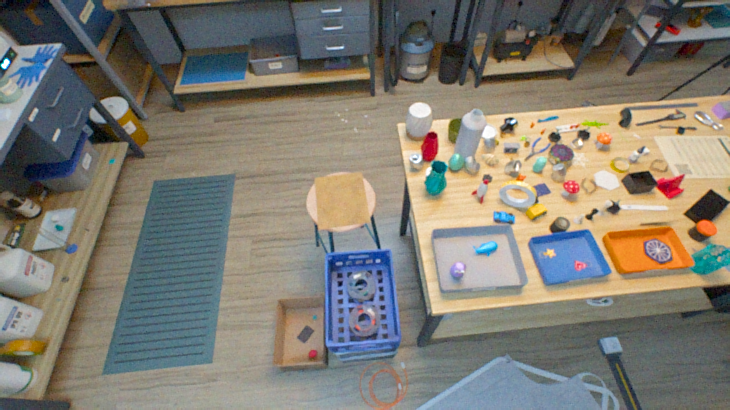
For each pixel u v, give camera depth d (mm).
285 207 2355
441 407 1735
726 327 1906
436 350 1873
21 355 1685
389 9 2330
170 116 2819
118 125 2332
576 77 2968
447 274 1150
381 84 2969
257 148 2627
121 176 2515
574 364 1825
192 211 2345
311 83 2992
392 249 2181
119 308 2022
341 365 1844
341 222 1557
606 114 1512
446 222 1254
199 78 2720
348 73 2746
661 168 1359
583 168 1366
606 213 1261
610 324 1925
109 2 2048
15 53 1802
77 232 2069
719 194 1259
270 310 2000
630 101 2809
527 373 1808
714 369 1801
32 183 2262
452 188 1329
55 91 1825
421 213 1275
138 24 2777
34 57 1810
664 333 1896
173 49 2981
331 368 1837
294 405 1753
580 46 3182
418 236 1228
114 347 1907
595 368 1814
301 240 2225
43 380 1660
